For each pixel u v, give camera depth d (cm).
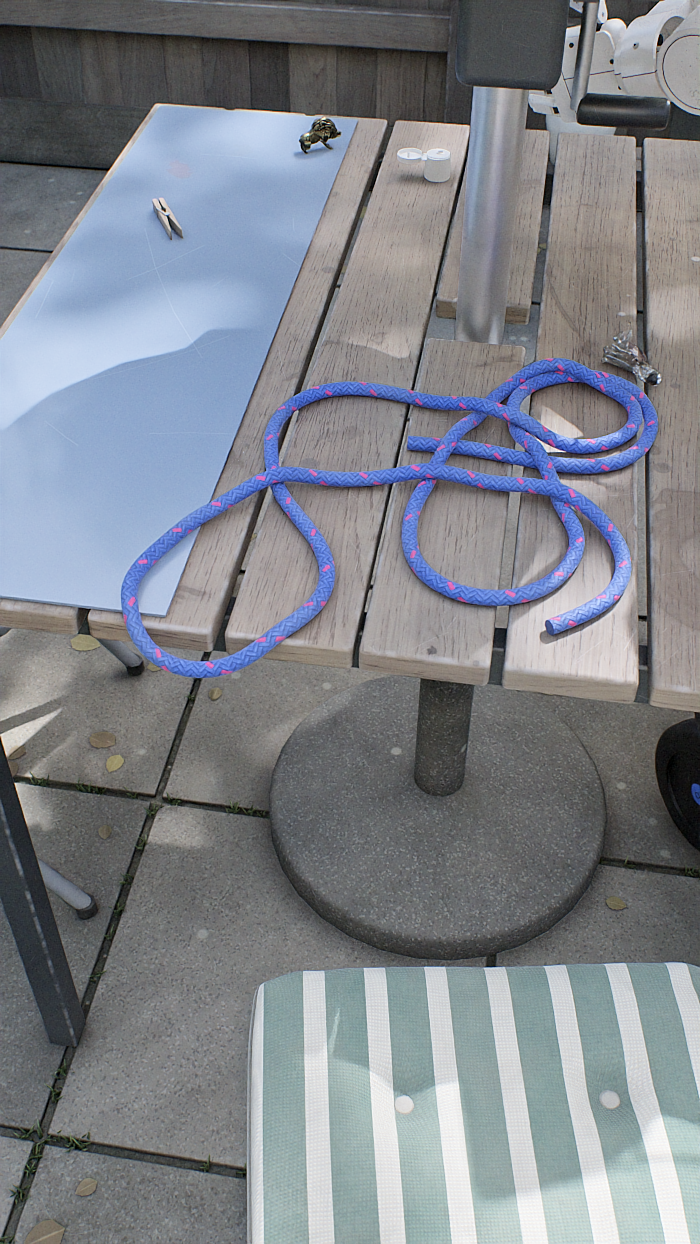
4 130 298.4
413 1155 80.9
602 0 107.1
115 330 109.5
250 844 159.3
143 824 161.7
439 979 90.6
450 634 82.8
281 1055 86.0
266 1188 80.0
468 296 107.9
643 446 96.2
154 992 144.3
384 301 113.8
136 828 161.0
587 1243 76.8
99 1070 137.5
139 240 121.4
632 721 174.4
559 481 92.4
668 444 98.1
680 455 97.0
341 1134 81.6
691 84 102.7
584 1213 78.2
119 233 122.5
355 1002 88.7
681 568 87.5
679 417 100.7
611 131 221.2
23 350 107.2
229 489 93.9
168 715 175.0
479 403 98.2
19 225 280.5
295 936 149.7
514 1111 83.4
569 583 86.4
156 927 150.5
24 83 290.1
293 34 268.0
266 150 136.3
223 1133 132.5
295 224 123.9
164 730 173.0
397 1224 77.7
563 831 154.4
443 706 143.5
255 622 83.5
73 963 147.0
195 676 82.6
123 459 96.0
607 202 128.2
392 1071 85.8
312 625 83.3
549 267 118.4
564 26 90.5
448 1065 85.8
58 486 93.6
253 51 276.1
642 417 99.5
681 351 107.8
